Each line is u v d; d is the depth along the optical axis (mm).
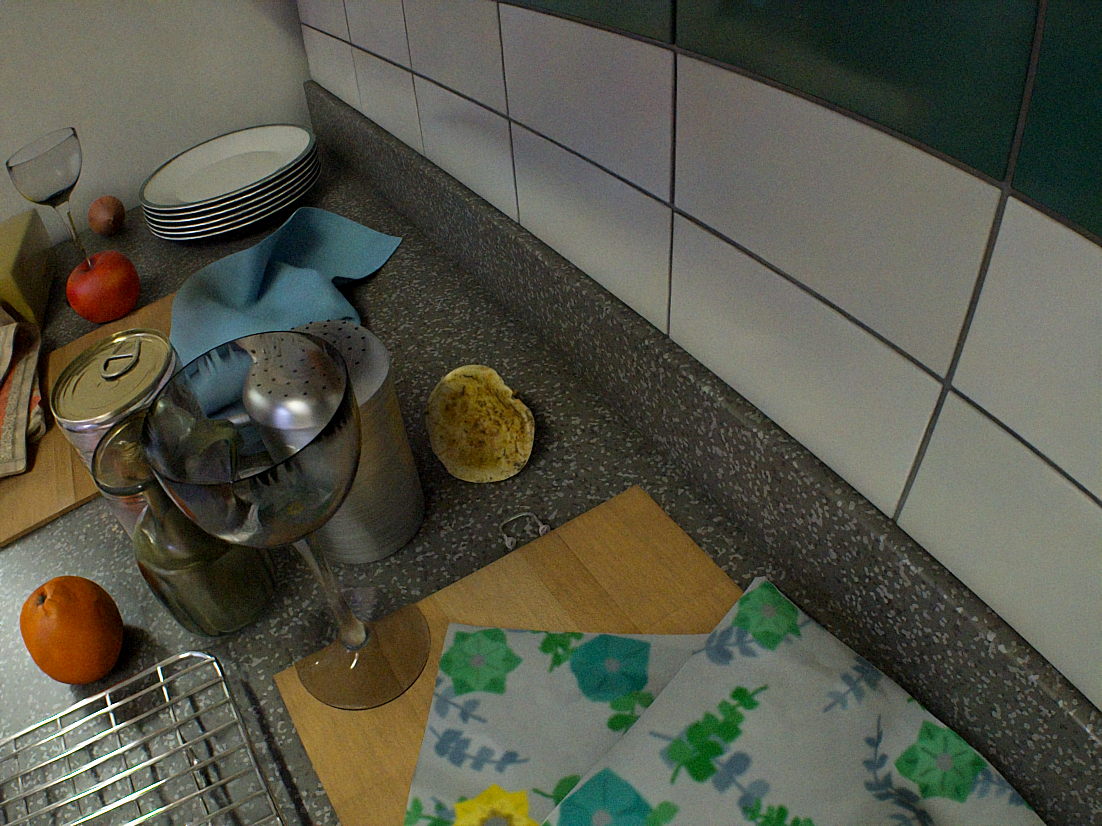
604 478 406
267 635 341
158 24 634
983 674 251
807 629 294
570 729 295
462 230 532
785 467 319
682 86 281
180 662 328
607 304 402
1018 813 237
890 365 252
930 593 264
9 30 531
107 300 524
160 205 596
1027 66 155
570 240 421
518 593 350
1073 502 199
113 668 324
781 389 314
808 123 235
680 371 362
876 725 269
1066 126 153
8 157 610
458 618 341
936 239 211
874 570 291
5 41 535
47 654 286
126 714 305
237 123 760
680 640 322
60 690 312
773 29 225
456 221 535
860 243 240
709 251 316
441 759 286
